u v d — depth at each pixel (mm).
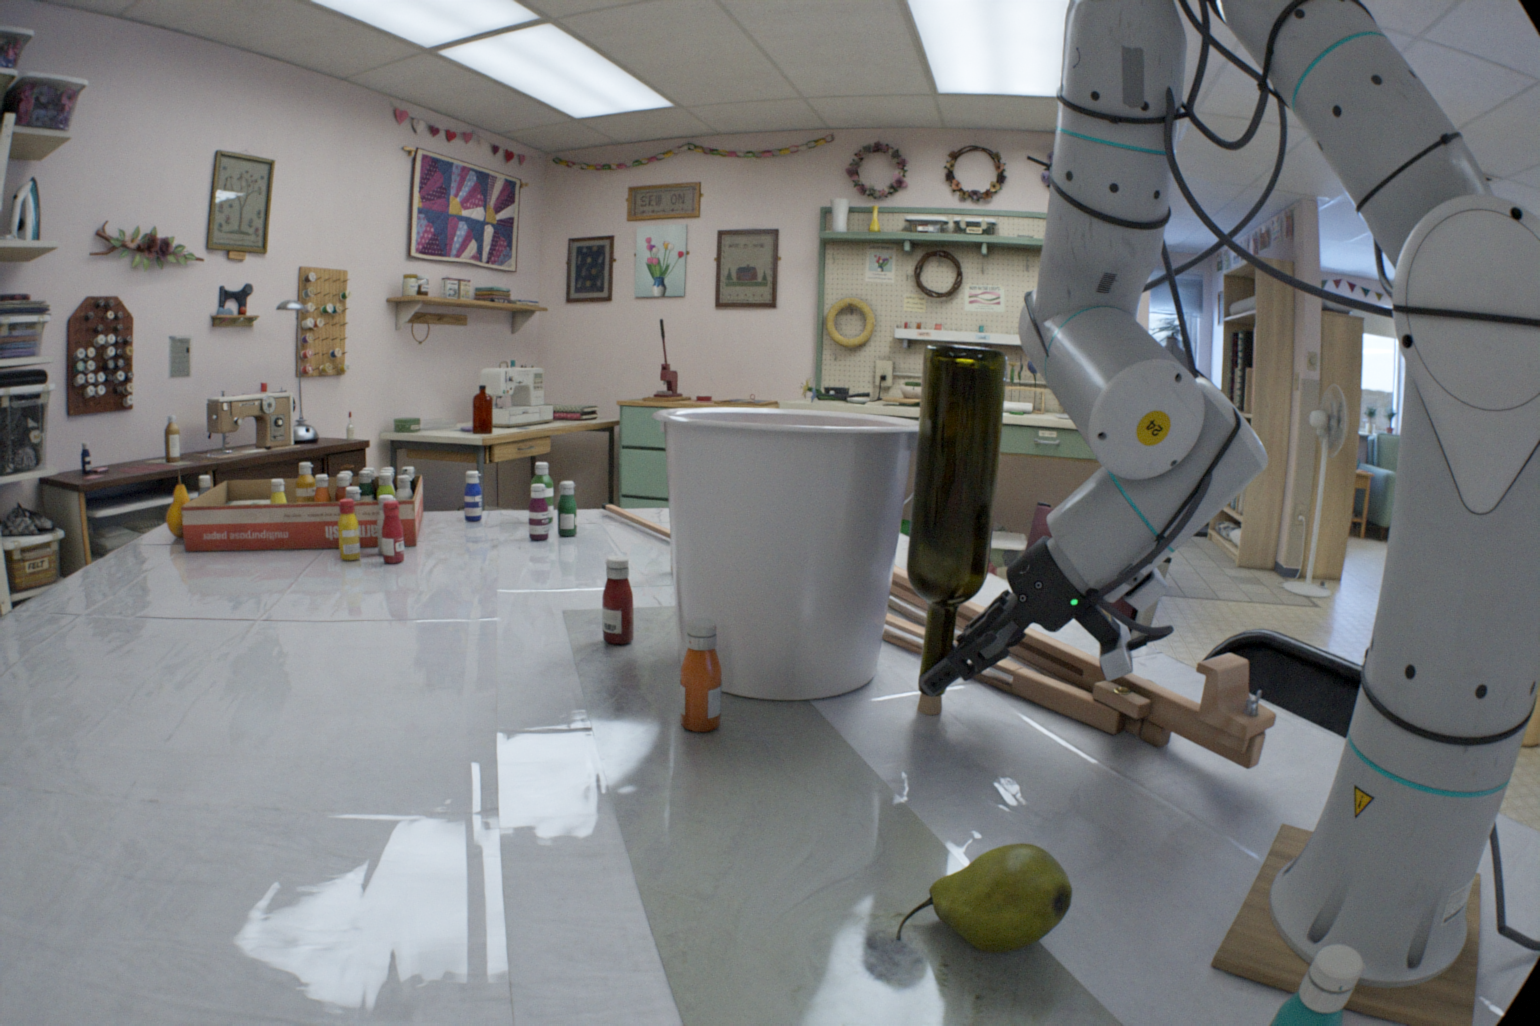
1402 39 1610
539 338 4697
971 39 2591
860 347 4058
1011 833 529
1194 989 337
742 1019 350
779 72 3133
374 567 1191
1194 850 477
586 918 431
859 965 394
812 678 769
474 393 4174
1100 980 361
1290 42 376
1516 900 304
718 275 4267
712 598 772
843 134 3947
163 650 756
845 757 655
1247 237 5066
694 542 776
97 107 1802
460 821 524
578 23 2583
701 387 4405
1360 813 324
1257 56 419
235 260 2568
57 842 375
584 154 4440
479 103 3465
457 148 3743
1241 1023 299
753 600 751
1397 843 295
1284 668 790
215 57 2228
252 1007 299
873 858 504
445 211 3718
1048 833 525
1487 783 264
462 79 3100
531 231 4496
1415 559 308
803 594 746
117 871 371
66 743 507
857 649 786
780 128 4005
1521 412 237
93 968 279
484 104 3488
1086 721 703
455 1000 344
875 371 4050
